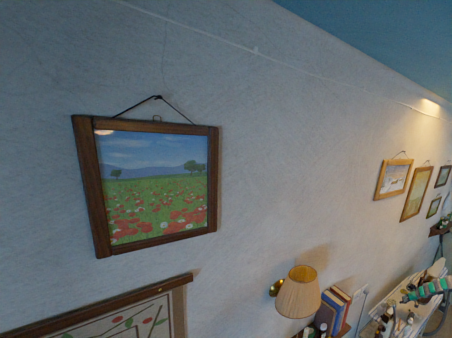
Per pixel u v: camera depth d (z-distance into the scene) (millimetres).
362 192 1239
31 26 348
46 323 462
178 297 661
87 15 383
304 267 935
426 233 2567
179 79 501
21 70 355
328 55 769
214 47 528
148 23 438
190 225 618
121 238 515
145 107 476
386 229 1667
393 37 584
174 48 477
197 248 663
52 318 480
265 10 578
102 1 389
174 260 626
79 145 415
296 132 781
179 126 517
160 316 642
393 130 1255
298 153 819
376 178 1299
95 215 463
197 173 587
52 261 451
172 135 520
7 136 365
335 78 826
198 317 745
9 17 333
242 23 553
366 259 1587
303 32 674
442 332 2846
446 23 428
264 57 618
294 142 789
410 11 419
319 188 968
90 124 416
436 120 1655
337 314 1223
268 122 692
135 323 598
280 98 694
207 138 576
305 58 710
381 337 1538
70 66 388
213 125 583
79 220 460
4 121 359
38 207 414
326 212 1062
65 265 467
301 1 510
